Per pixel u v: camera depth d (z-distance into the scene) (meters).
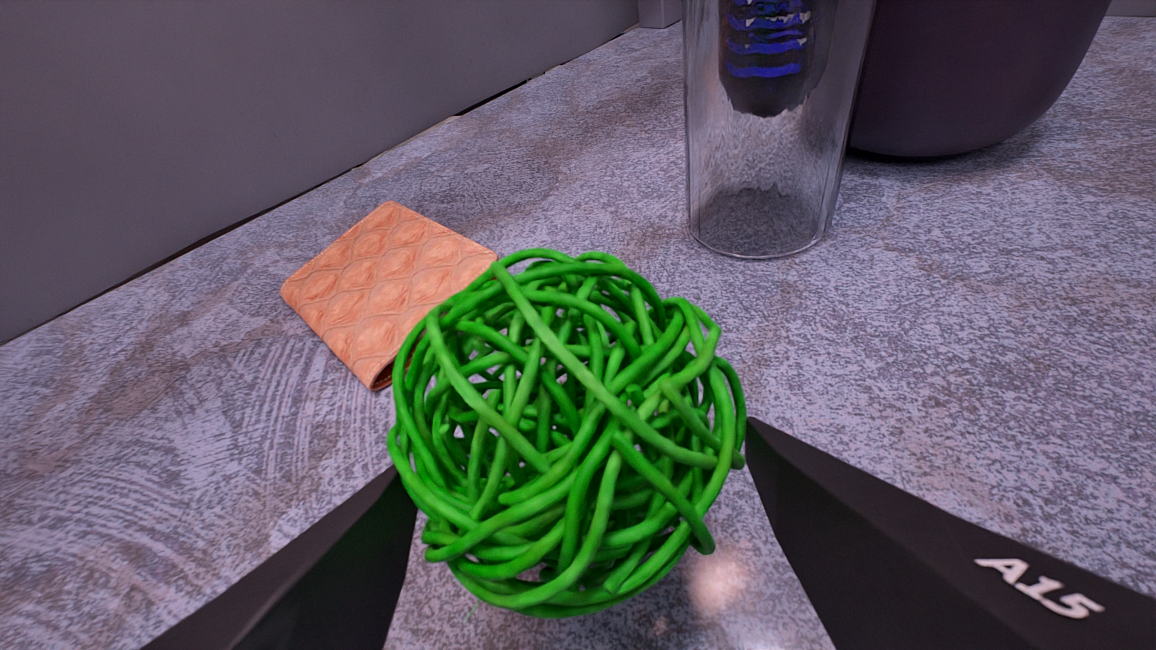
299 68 0.359
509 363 0.074
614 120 0.376
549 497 0.063
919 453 0.152
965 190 0.236
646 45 0.490
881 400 0.167
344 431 0.205
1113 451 0.141
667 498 0.064
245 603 0.060
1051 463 0.142
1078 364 0.162
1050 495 0.137
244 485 0.195
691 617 0.133
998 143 0.258
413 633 0.144
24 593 0.180
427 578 0.155
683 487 0.075
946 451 0.151
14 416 0.259
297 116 0.371
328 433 0.206
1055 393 0.157
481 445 0.073
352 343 0.228
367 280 0.256
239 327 0.276
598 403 0.068
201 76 0.326
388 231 0.281
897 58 0.216
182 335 0.282
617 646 0.132
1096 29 0.206
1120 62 0.290
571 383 0.116
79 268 0.329
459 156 0.386
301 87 0.365
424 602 0.150
